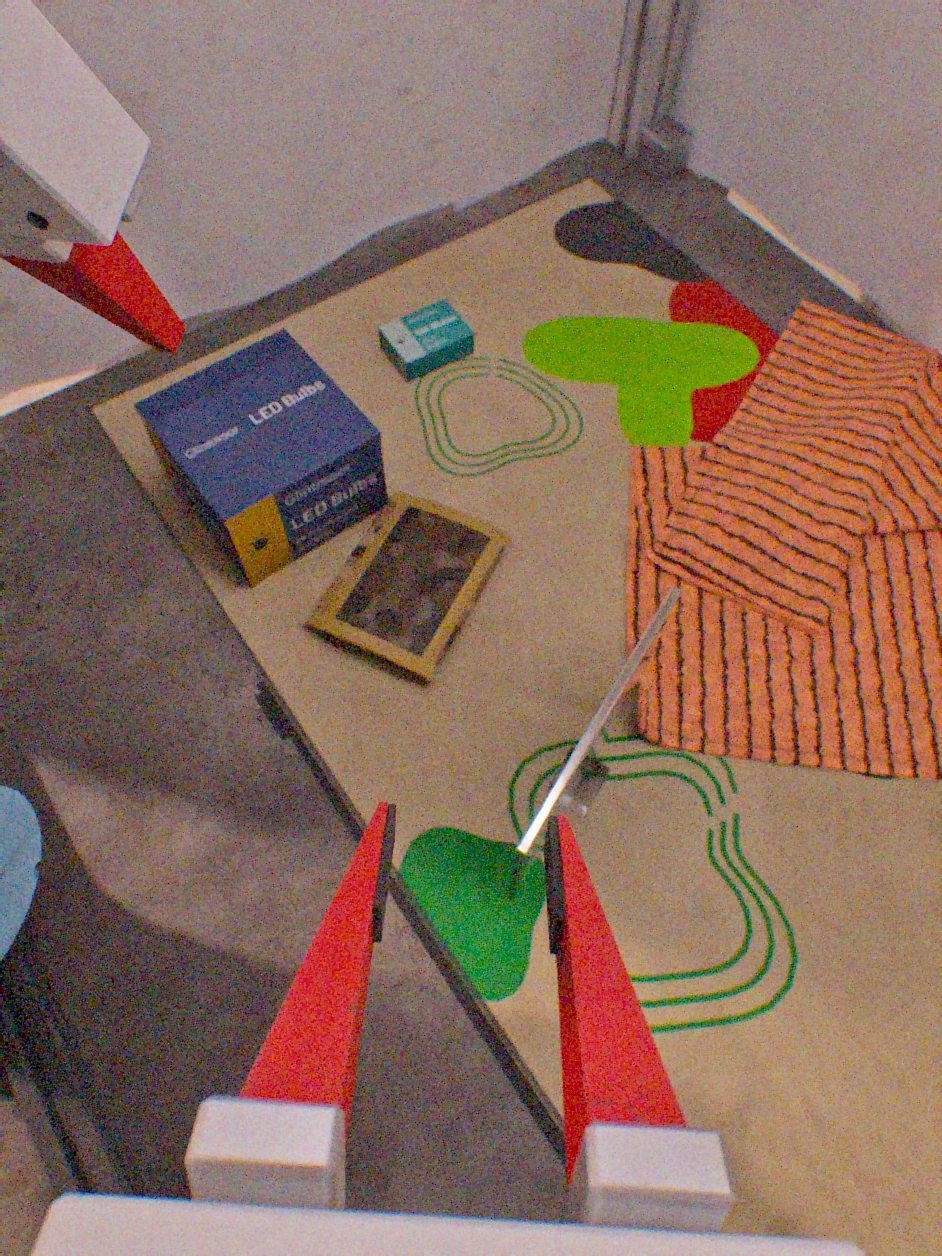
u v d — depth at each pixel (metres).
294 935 0.532
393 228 2.160
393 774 0.579
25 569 0.651
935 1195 0.473
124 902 0.539
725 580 0.636
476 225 0.838
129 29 0.576
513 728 0.596
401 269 0.806
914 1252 0.461
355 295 0.790
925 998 0.519
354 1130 0.484
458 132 0.793
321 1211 0.131
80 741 0.588
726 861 0.555
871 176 0.734
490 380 0.744
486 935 0.532
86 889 0.543
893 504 0.670
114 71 0.593
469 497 0.686
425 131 0.777
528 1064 0.500
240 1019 0.509
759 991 0.520
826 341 0.767
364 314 0.779
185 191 0.680
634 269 0.811
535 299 0.791
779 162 0.805
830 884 0.550
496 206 0.852
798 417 0.720
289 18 0.627
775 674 0.613
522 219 0.842
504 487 0.691
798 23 0.723
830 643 0.625
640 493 0.681
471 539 0.638
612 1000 0.172
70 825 0.561
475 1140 0.483
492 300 0.789
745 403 0.731
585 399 0.735
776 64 0.758
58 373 0.734
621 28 0.813
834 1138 0.485
